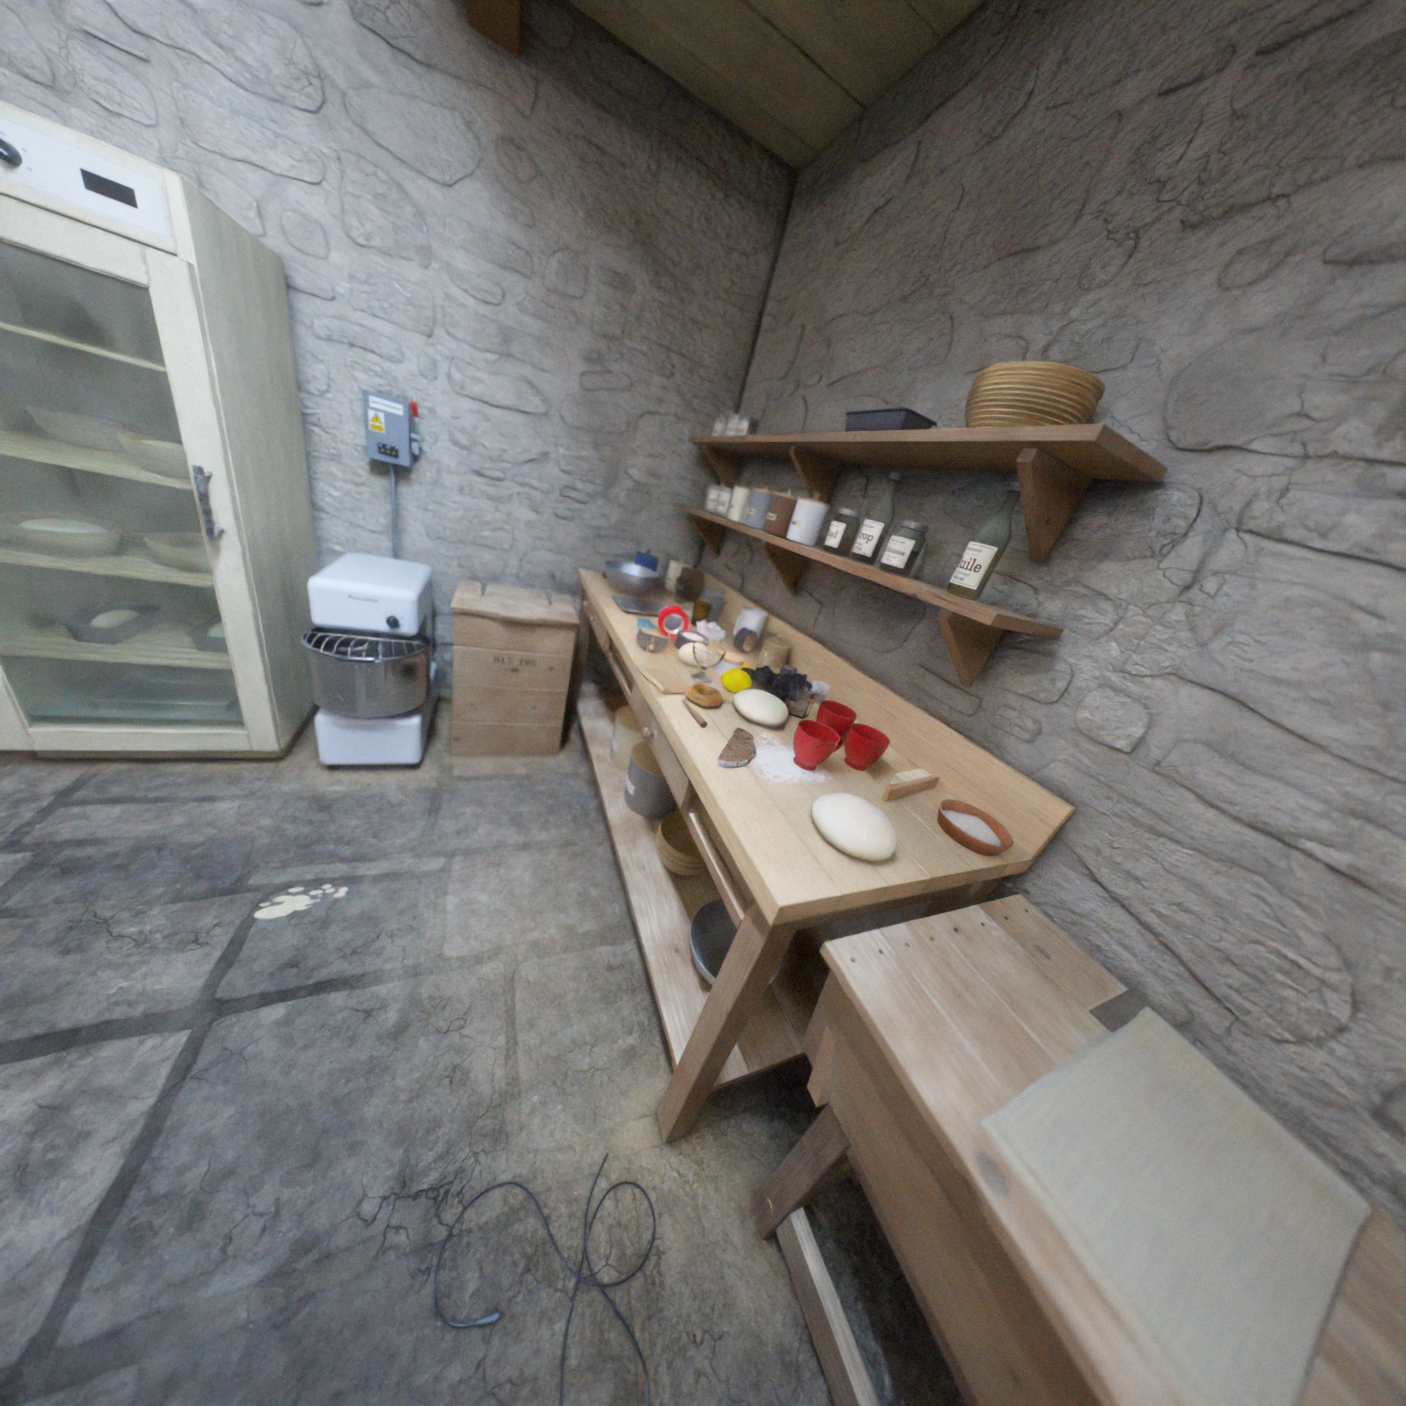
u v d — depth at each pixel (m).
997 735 1.038
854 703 1.393
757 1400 0.765
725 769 0.927
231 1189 0.821
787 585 1.700
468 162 1.555
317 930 1.252
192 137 1.342
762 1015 1.161
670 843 1.564
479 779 1.974
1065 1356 0.400
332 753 1.726
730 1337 0.816
